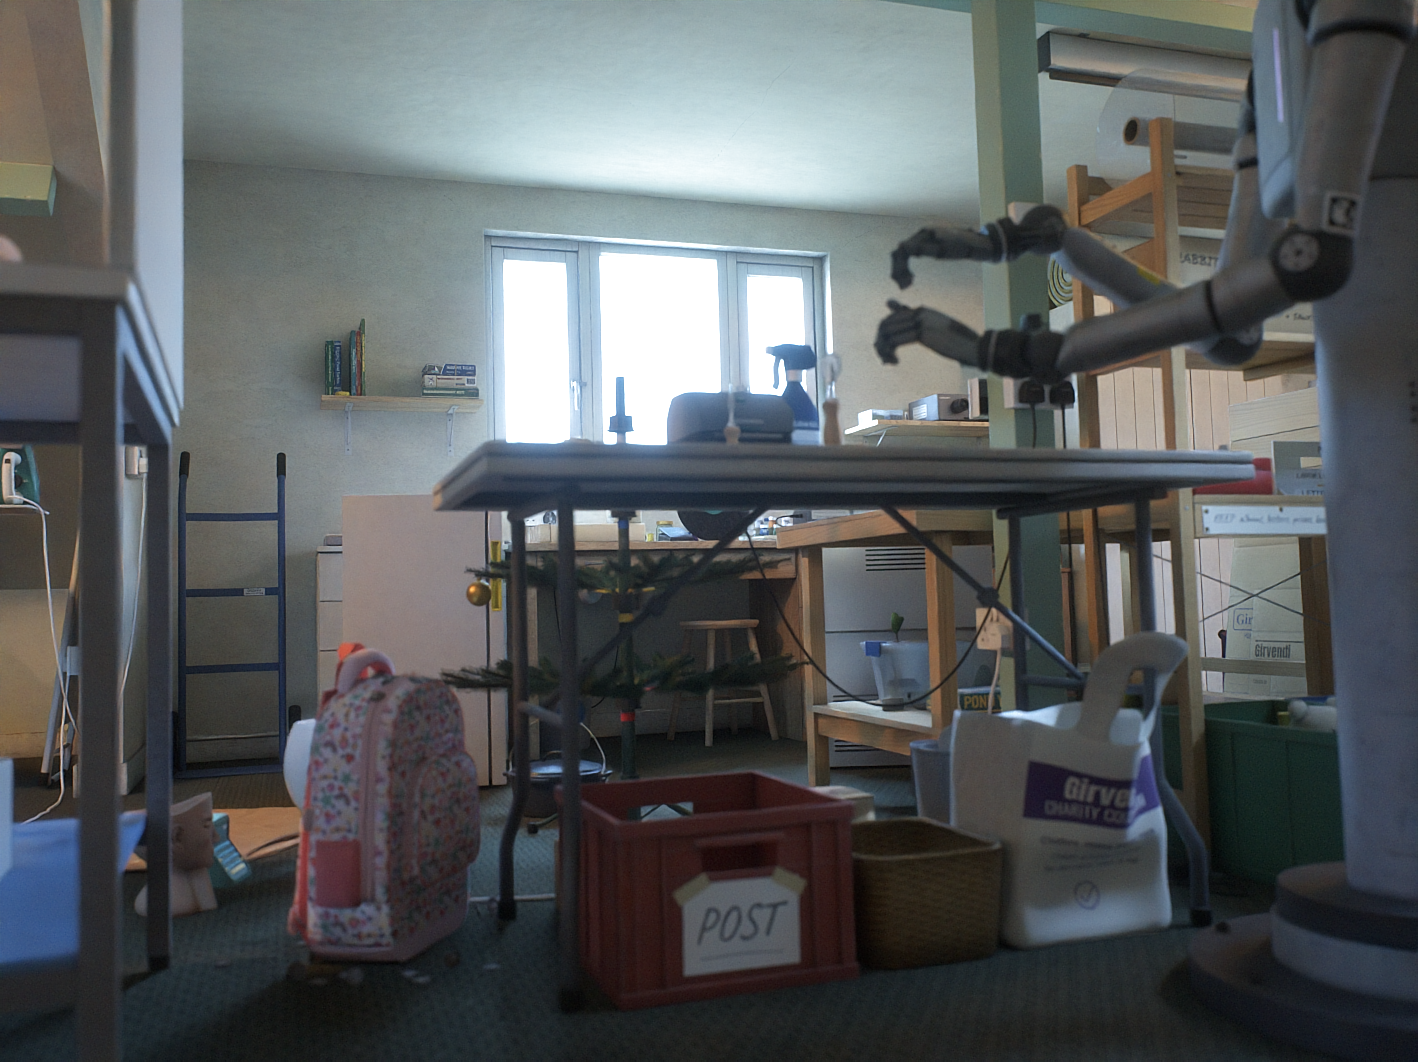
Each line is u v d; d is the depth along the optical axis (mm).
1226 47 3743
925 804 2229
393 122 4256
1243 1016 1471
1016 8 2652
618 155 4630
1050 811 1839
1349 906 1475
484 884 2347
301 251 4651
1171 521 2341
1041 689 2555
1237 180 1856
